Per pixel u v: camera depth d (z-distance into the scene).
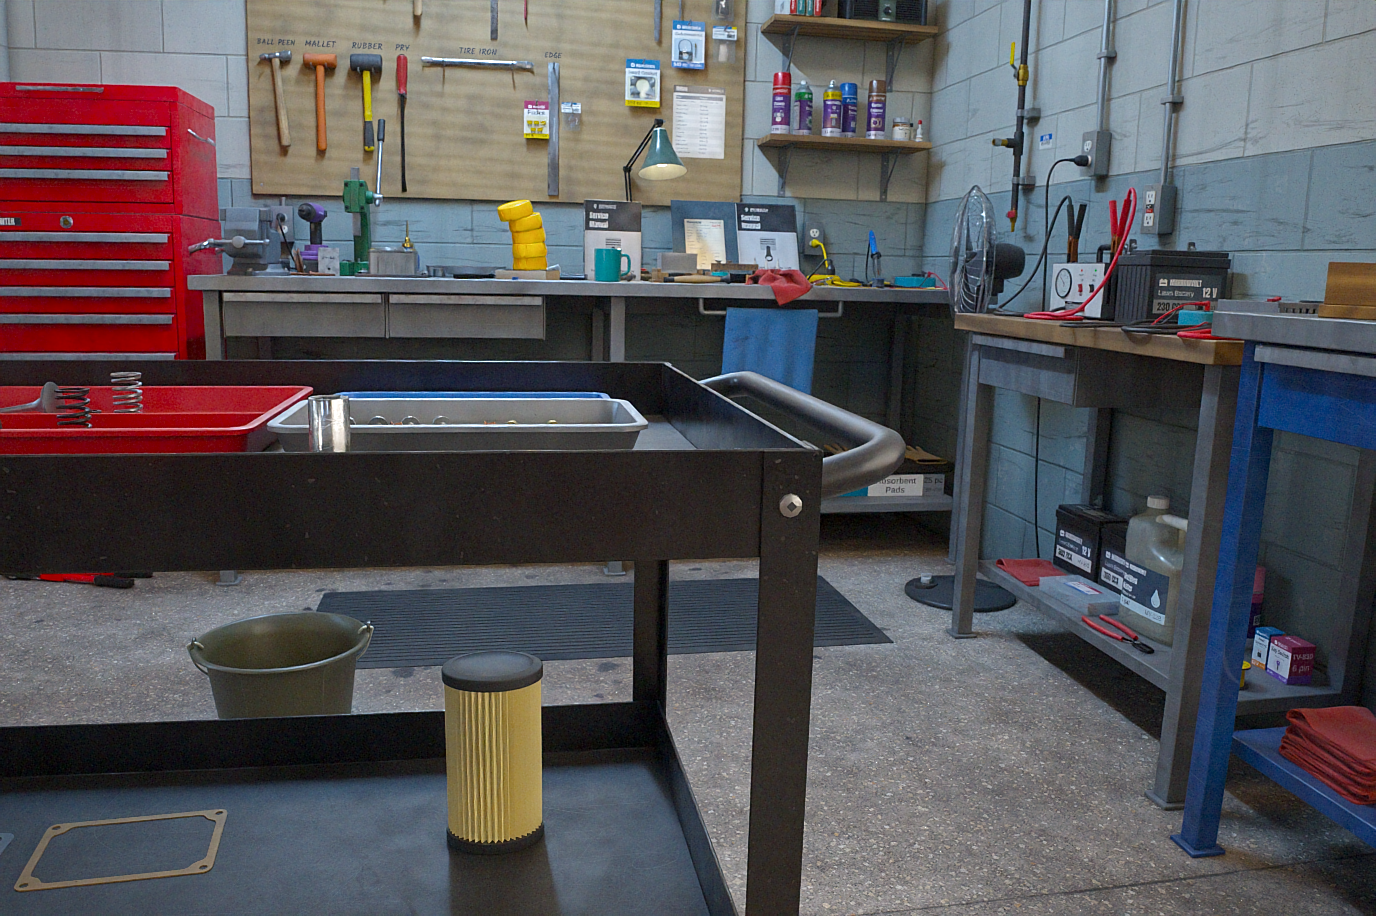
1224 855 1.669
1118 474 2.661
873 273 3.886
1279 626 2.091
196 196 3.121
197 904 0.744
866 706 2.248
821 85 3.719
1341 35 1.899
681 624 2.736
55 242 2.888
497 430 0.637
